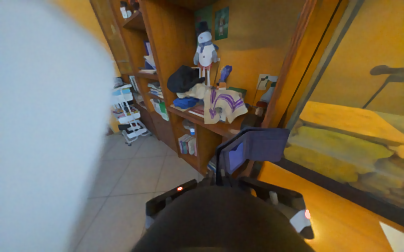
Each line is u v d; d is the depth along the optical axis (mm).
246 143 237
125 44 972
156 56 729
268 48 671
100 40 1344
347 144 250
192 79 861
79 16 1170
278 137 210
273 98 355
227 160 216
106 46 1400
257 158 260
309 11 235
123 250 693
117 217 843
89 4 1193
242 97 862
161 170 1194
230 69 880
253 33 689
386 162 232
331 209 265
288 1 540
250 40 716
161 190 1008
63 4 1076
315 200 283
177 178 1106
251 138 227
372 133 225
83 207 910
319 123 268
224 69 859
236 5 685
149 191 1004
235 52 810
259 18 639
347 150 255
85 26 1222
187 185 113
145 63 1038
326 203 276
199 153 930
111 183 1085
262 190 90
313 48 552
